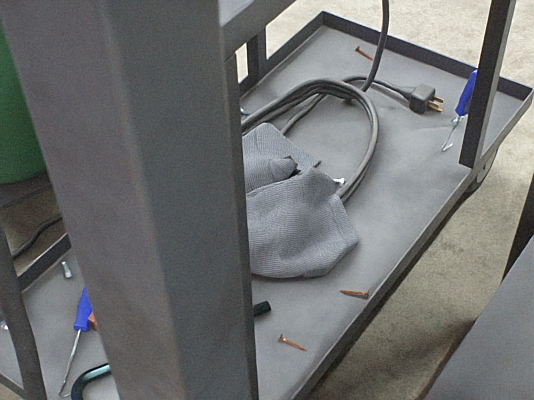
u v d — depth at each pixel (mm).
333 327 918
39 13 176
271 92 1189
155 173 202
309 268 950
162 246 220
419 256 1152
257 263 948
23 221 1212
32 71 194
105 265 241
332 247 969
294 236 962
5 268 562
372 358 1044
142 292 238
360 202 1042
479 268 1135
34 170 1195
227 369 295
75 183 218
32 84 198
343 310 933
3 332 923
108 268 241
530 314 778
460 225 1188
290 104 1155
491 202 1216
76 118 196
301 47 1258
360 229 1012
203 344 269
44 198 1242
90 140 198
